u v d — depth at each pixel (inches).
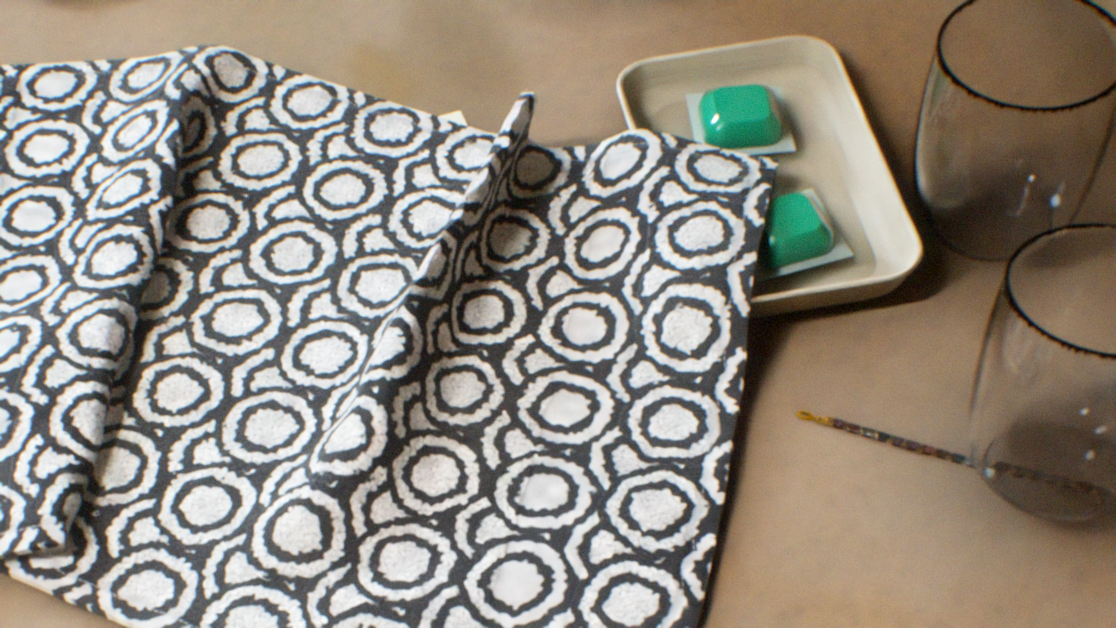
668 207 32.75
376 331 32.43
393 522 29.92
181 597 29.28
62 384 31.29
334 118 35.92
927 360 31.67
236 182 34.97
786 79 35.85
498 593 28.94
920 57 36.31
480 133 35.42
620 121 35.72
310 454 30.73
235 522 30.08
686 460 30.37
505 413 31.19
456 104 36.27
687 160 33.48
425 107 36.27
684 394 31.20
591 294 32.62
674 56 35.47
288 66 37.22
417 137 35.45
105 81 36.92
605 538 29.46
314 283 33.28
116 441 31.30
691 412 30.98
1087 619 28.38
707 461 30.27
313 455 30.62
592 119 35.80
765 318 32.46
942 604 28.68
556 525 29.66
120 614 29.17
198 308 33.06
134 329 32.83
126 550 29.91
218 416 31.51
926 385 31.34
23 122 36.31
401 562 29.45
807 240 32.30
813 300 31.93
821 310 32.49
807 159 34.57
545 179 34.55
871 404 31.16
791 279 32.77
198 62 36.30
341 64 37.17
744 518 29.88
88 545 30.02
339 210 34.37
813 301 31.97
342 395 31.54
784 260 32.34
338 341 32.40
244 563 29.50
